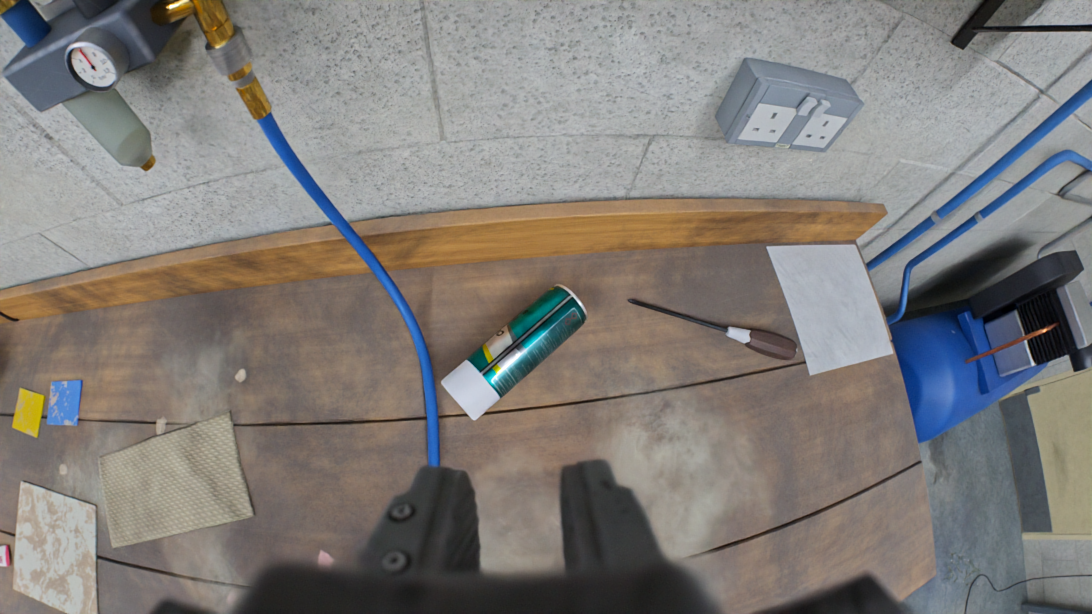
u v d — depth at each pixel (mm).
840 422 536
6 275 343
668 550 452
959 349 952
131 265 410
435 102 354
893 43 301
